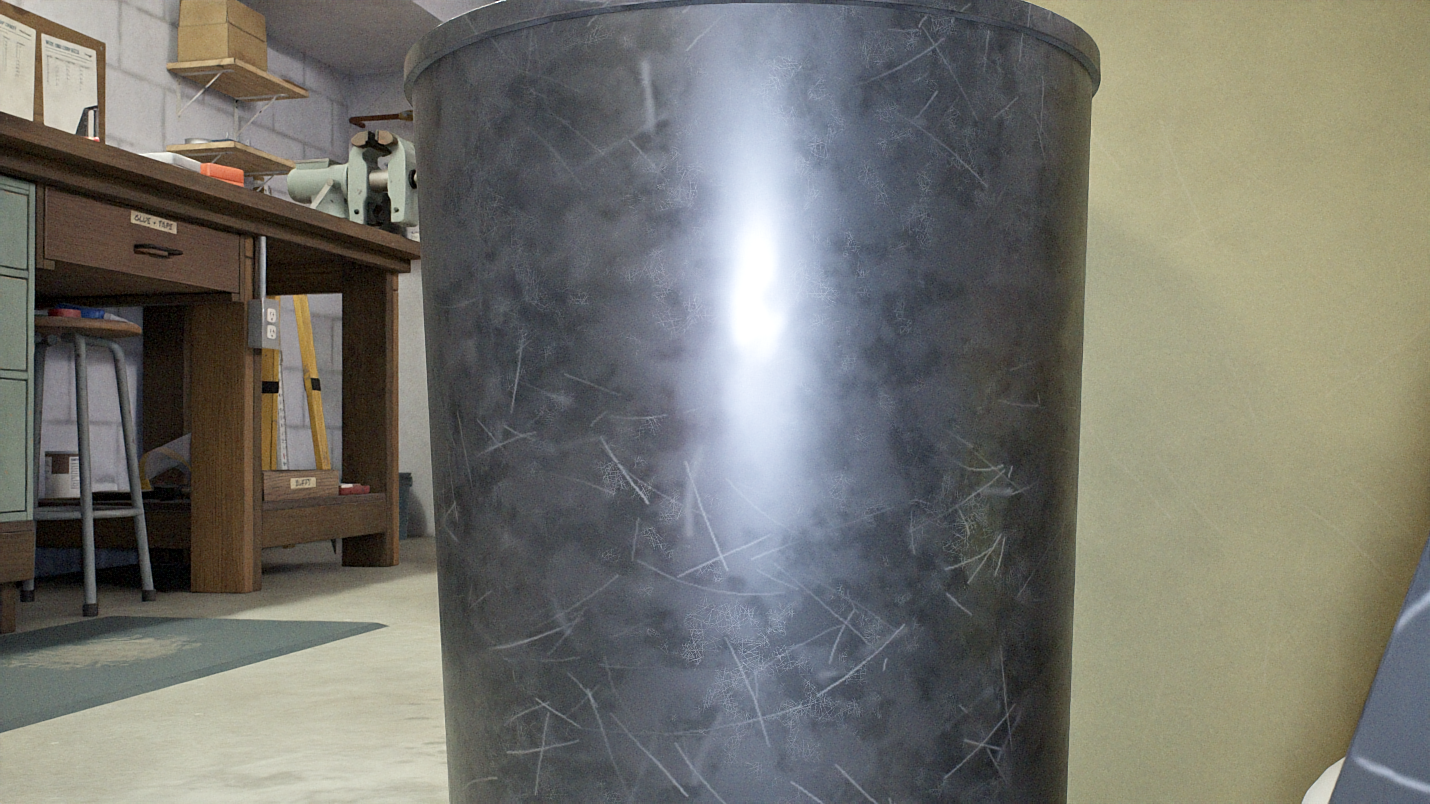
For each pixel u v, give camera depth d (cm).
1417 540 83.0
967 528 59.1
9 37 361.3
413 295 528.3
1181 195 85.8
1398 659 24.2
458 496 64.0
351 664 215.9
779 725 56.8
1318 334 84.3
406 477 504.0
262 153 435.1
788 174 56.3
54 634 246.8
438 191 64.5
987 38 59.2
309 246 344.8
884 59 57.0
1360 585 83.5
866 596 57.2
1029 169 61.1
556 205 58.6
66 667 209.3
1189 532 85.2
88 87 390.6
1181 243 85.8
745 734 56.8
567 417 58.6
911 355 57.6
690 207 56.6
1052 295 62.9
